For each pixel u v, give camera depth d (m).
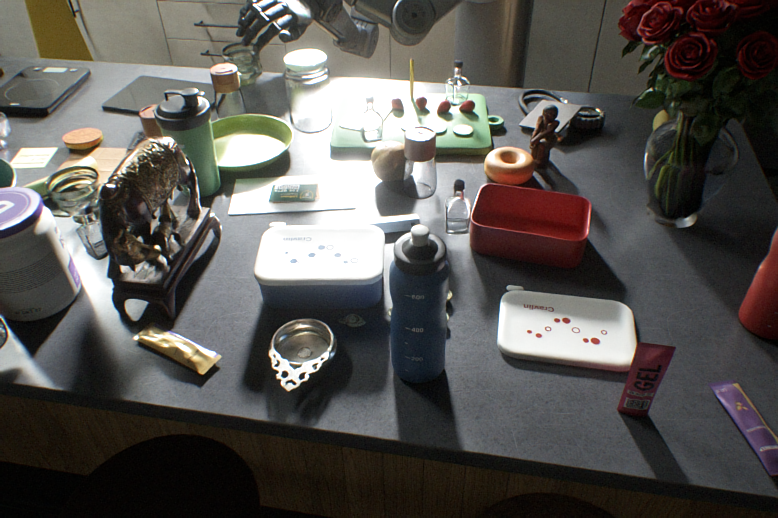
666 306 0.960
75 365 0.895
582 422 0.807
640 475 0.750
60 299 0.963
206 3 2.950
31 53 3.297
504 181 1.194
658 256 1.047
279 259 0.960
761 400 0.828
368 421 0.815
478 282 1.008
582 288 0.993
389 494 1.554
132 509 1.023
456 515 1.559
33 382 0.873
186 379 0.872
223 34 3.033
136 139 1.352
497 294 0.986
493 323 0.940
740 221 1.113
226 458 1.086
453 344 0.911
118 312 0.973
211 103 1.469
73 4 3.076
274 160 1.264
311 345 0.913
